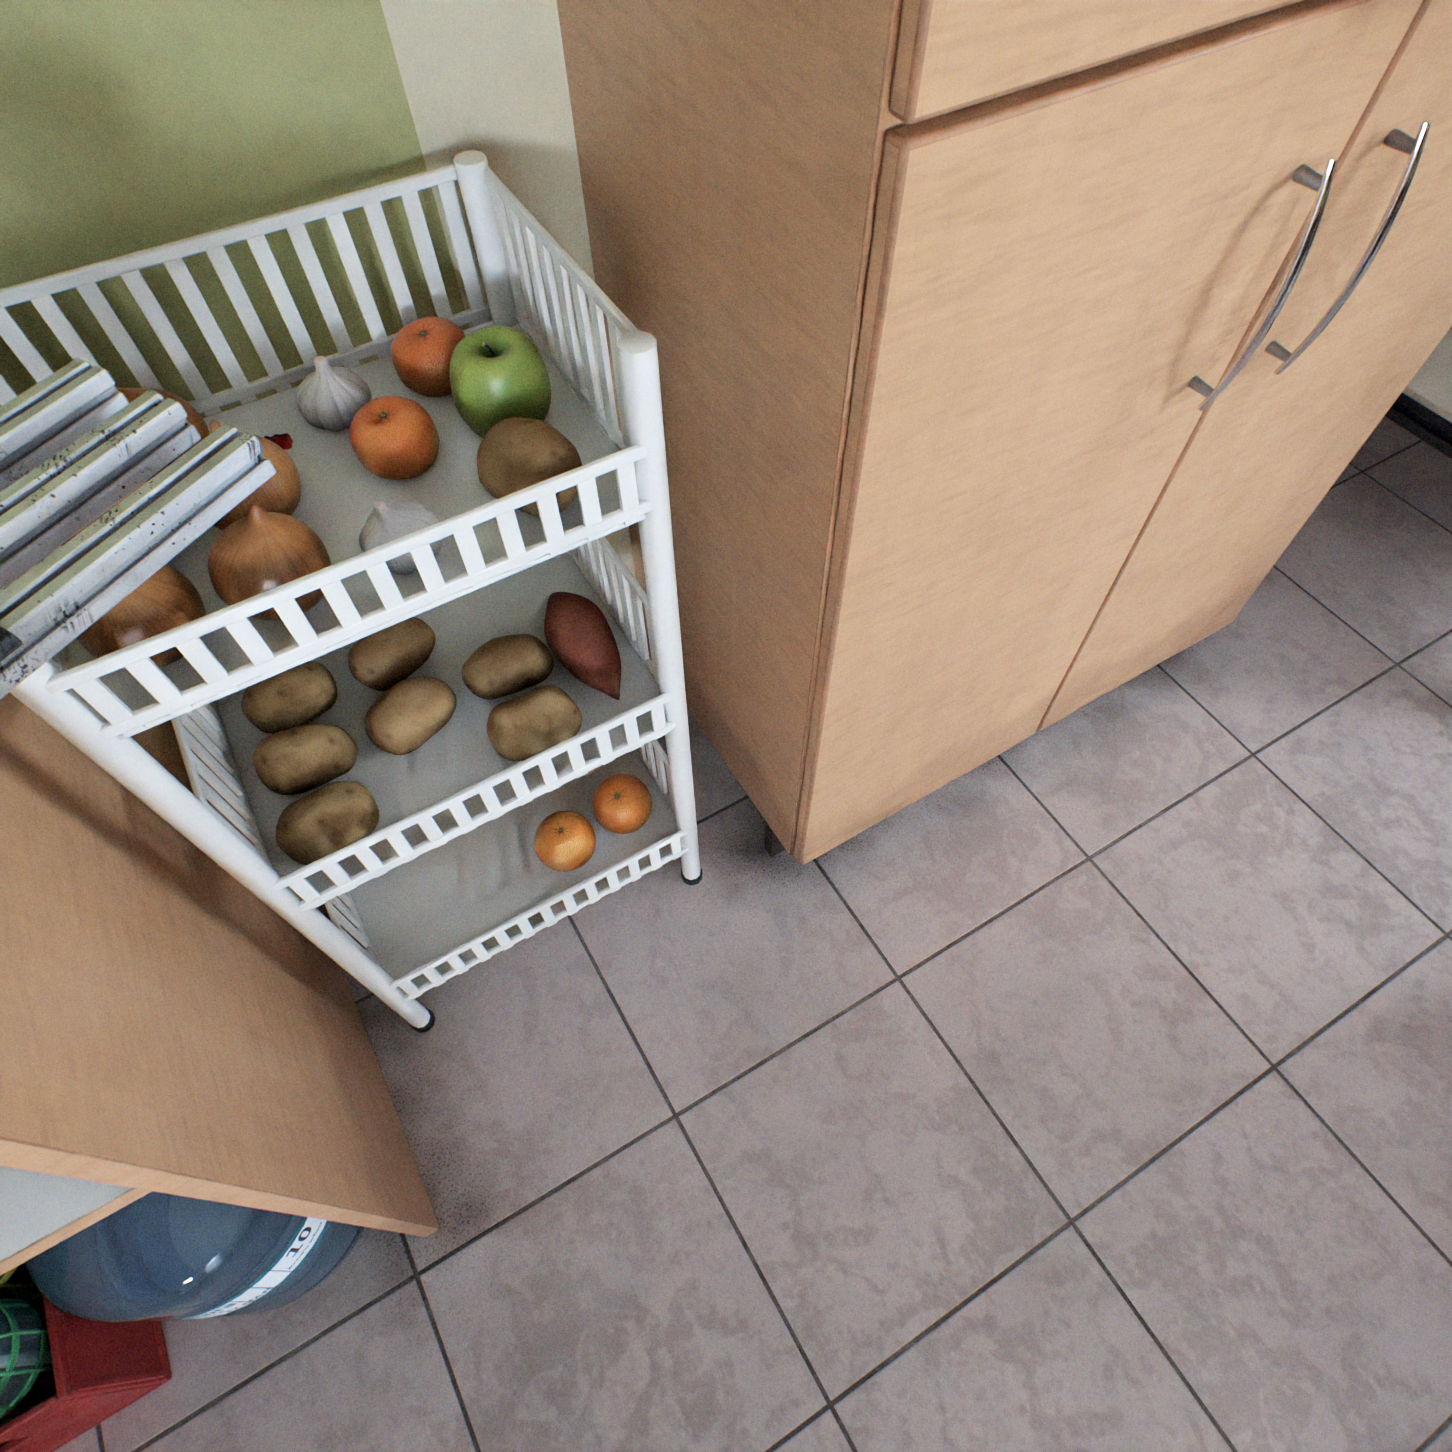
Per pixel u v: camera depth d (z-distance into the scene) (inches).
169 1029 23.68
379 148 26.31
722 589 36.02
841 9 16.29
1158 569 39.89
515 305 29.60
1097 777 50.82
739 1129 41.02
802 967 45.09
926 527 27.01
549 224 30.64
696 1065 42.57
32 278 24.35
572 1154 40.50
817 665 31.59
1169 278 23.96
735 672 39.37
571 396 27.98
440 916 42.53
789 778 39.39
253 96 23.91
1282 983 44.39
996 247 19.73
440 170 25.94
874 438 22.54
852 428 22.44
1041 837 48.84
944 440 24.16
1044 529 31.16
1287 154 22.63
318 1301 37.48
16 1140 15.99
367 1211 31.26
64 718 19.90
